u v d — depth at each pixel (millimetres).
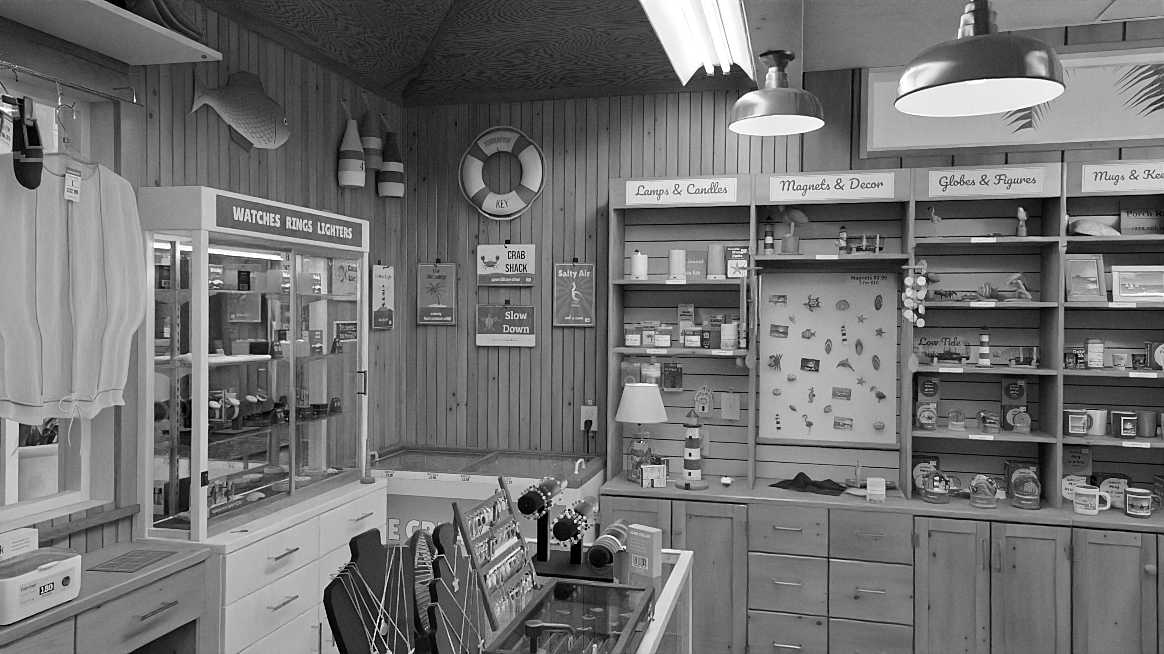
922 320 3260
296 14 3158
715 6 2764
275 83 3209
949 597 3227
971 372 3338
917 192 3375
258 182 3112
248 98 3011
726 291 3816
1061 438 3258
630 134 3926
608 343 3687
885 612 3278
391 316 4067
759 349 3782
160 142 2645
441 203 4161
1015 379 3460
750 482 3544
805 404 3722
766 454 3779
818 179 3465
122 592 2131
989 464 3558
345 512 3113
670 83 3858
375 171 3956
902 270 3592
